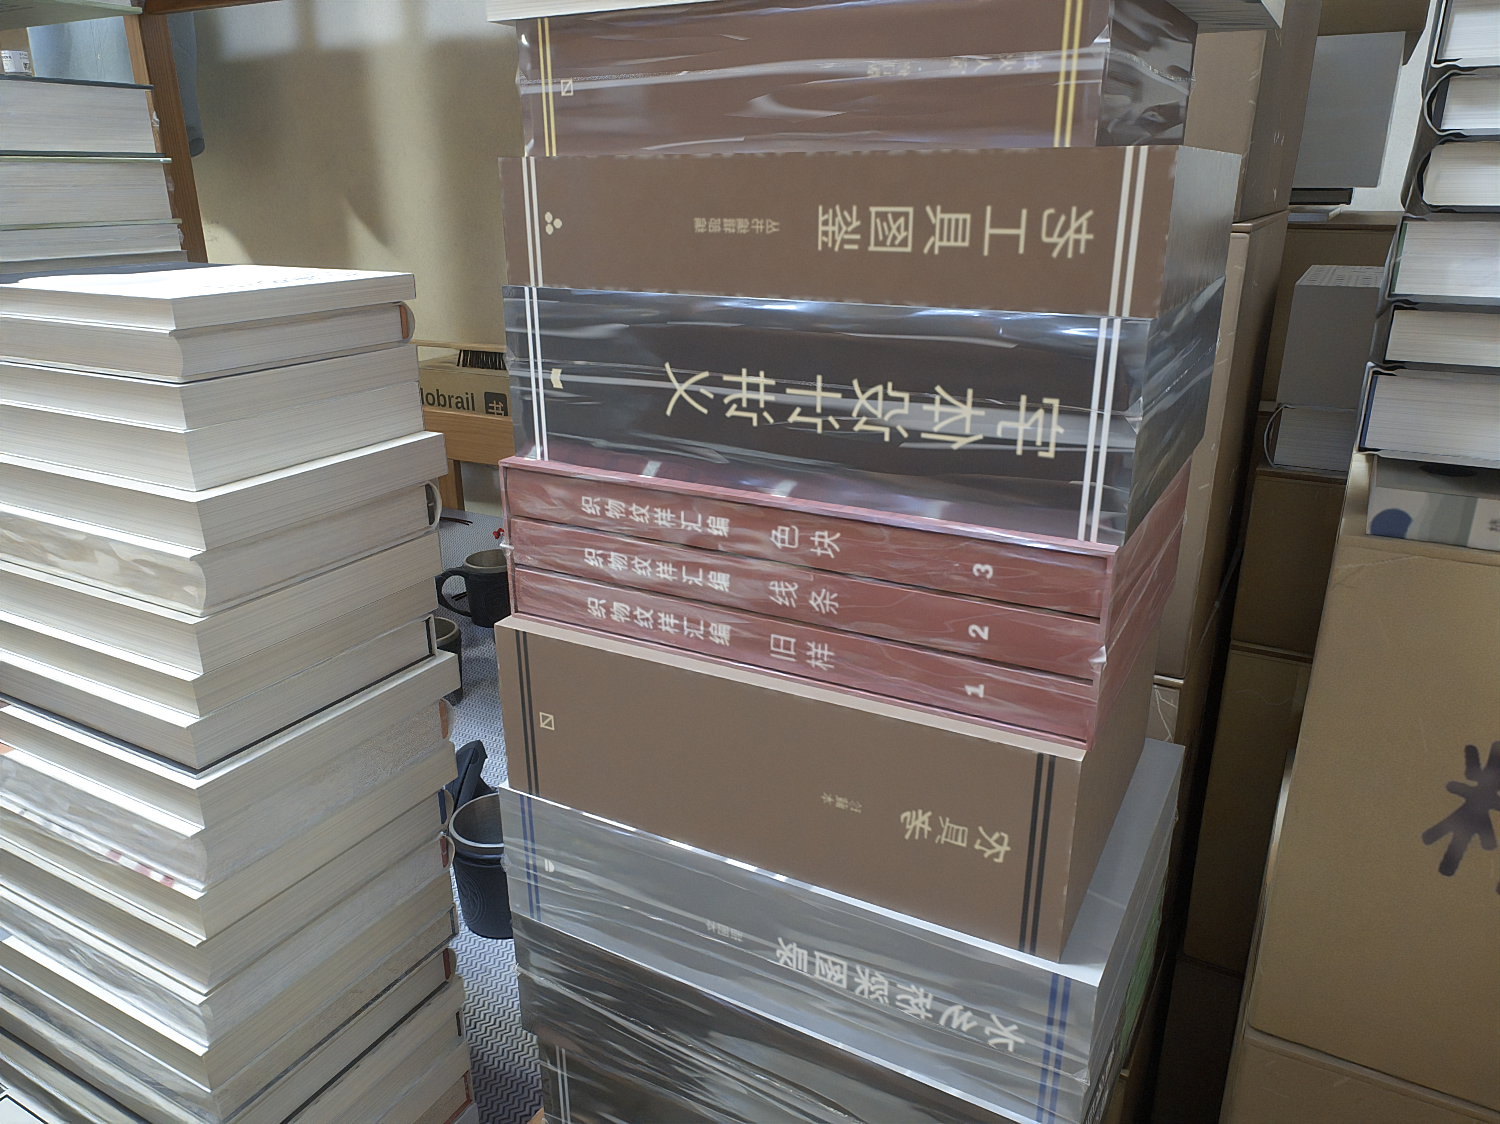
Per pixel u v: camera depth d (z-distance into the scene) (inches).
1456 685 18.19
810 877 16.62
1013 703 14.48
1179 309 14.23
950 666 14.79
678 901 18.02
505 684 18.59
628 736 17.57
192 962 20.88
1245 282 25.01
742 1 14.11
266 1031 21.88
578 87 15.73
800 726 15.85
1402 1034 20.44
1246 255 24.66
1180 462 16.85
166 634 19.78
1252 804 34.60
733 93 14.55
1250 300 26.98
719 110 14.73
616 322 16.12
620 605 17.34
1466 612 17.80
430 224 102.12
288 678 21.23
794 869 16.73
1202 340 16.77
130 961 21.43
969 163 13.11
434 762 24.87
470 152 97.32
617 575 17.19
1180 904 41.18
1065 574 13.60
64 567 21.62
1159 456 14.80
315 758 21.80
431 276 103.99
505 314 17.12
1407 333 16.99
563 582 17.81
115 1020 22.11
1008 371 13.44
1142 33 13.61
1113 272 12.69
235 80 109.03
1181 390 15.63
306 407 21.28
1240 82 23.65
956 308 13.69
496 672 60.25
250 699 20.50
